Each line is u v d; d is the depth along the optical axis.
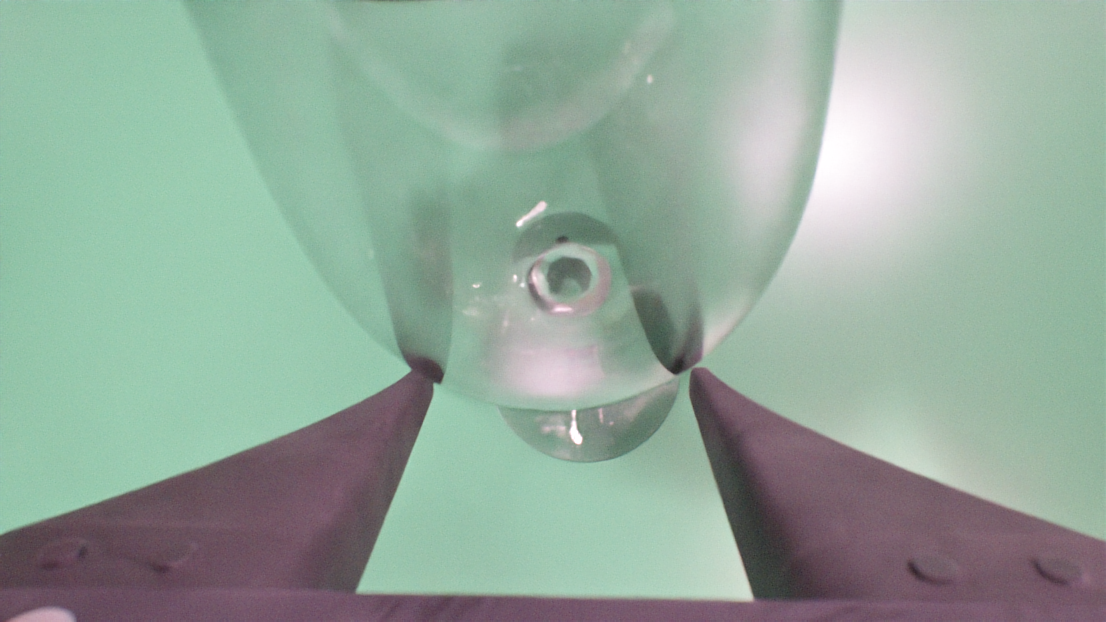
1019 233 0.269
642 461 0.258
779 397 0.260
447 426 0.268
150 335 0.289
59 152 0.319
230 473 0.097
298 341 0.283
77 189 0.312
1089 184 0.272
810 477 0.094
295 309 0.287
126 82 0.326
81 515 0.085
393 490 0.115
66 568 0.075
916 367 0.258
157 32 0.333
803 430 0.110
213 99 0.319
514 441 0.264
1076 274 0.263
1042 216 0.270
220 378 0.281
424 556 0.255
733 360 0.265
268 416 0.275
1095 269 0.263
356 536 0.096
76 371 0.288
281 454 0.103
